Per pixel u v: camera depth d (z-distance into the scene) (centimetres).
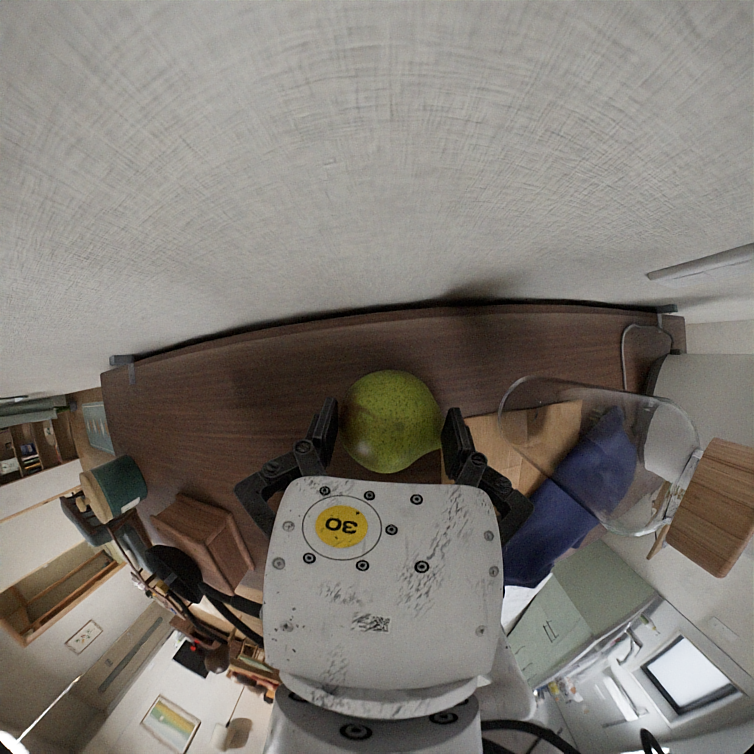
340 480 10.4
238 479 23.4
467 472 11.8
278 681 56.1
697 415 8.5
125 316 9.4
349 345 21.9
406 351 21.8
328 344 22.0
